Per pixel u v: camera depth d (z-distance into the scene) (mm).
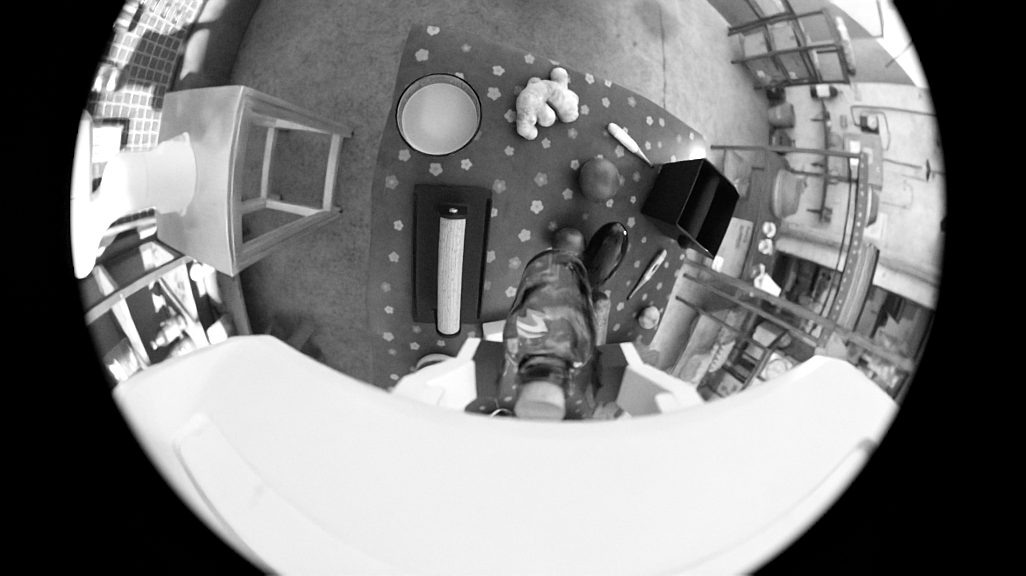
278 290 934
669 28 1229
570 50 1104
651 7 1169
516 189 374
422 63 307
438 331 307
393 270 349
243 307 749
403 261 350
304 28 745
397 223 339
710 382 2093
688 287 1658
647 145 421
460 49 316
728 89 1471
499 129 352
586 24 1096
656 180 434
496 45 327
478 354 78
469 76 327
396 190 331
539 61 347
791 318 2203
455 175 349
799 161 1503
